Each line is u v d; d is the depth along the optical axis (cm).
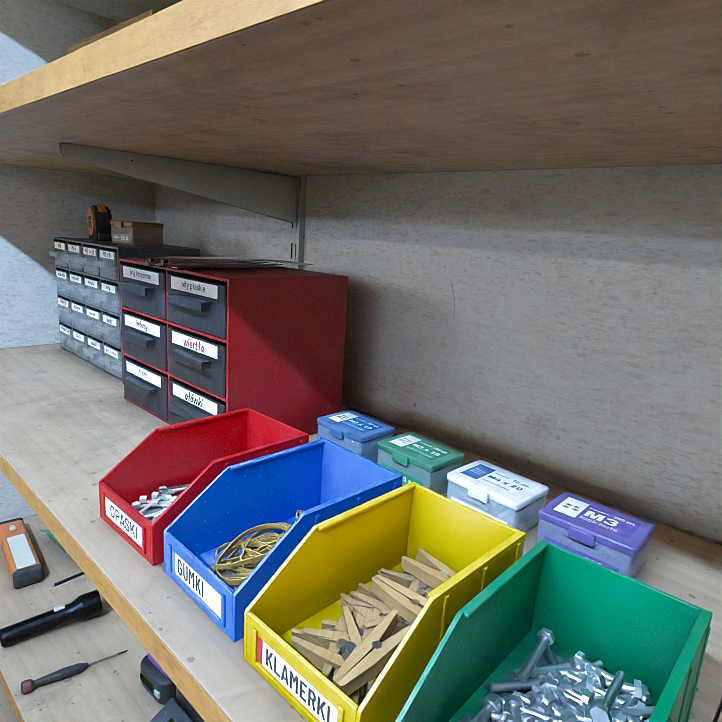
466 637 31.2
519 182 64.9
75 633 87.8
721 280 52.0
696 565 49.7
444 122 39.2
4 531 108.7
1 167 105.3
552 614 38.2
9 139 65.3
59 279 110.5
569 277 62.1
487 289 69.6
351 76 28.9
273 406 69.1
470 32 21.6
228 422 59.7
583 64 24.6
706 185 52.0
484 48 23.3
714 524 54.9
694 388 54.7
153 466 54.1
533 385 66.8
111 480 51.2
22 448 64.9
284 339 68.2
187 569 40.9
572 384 63.4
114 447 66.9
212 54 26.6
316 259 91.4
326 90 32.2
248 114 40.8
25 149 75.3
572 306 62.3
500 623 34.8
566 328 63.1
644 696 32.9
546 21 20.0
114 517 48.9
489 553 36.1
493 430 71.5
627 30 20.4
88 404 81.2
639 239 56.6
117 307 94.8
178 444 55.7
